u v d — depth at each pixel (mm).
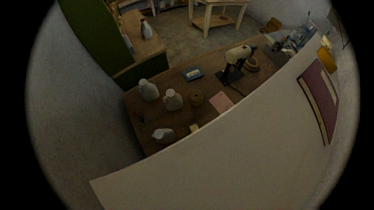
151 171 88
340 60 180
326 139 83
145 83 480
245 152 97
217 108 597
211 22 2115
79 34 292
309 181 65
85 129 242
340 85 146
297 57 167
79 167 135
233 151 98
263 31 2448
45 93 95
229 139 103
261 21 2674
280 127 107
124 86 844
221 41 2145
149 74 923
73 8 158
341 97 122
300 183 69
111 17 361
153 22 2482
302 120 109
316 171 69
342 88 127
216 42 2121
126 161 387
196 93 552
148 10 2478
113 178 79
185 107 598
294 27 1762
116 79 728
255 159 93
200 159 95
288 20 1801
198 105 579
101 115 387
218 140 102
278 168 86
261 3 2192
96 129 306
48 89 110
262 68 734
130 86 892
